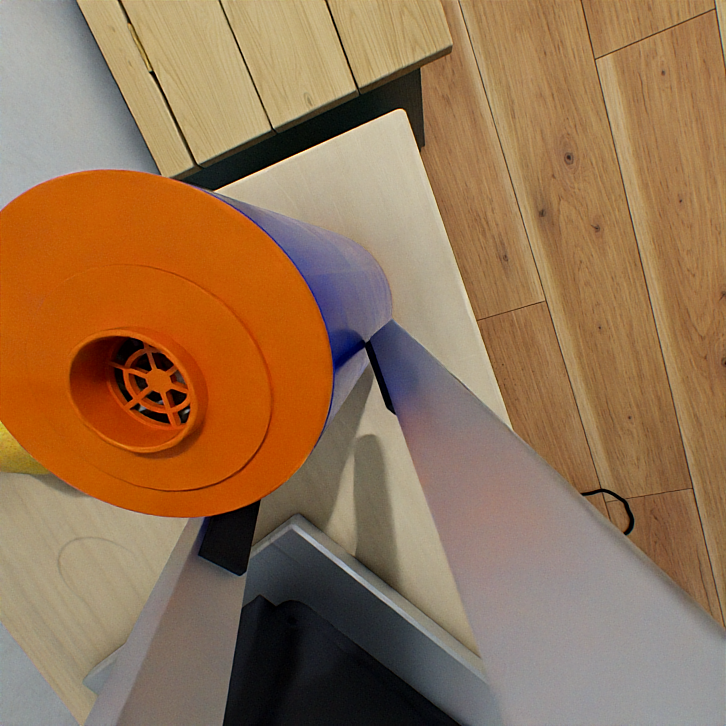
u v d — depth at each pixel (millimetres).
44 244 59
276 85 506
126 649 59
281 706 152
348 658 185
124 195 54
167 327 58
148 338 56
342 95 498
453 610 188
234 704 150
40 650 254
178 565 69
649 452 1019
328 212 142
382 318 117
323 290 62
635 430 1008
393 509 176
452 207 922
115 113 575
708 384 946
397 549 182
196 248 55
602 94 811
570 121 834
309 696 160
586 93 815
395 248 142
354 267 95
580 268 916
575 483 1079
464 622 189
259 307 56
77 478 72
